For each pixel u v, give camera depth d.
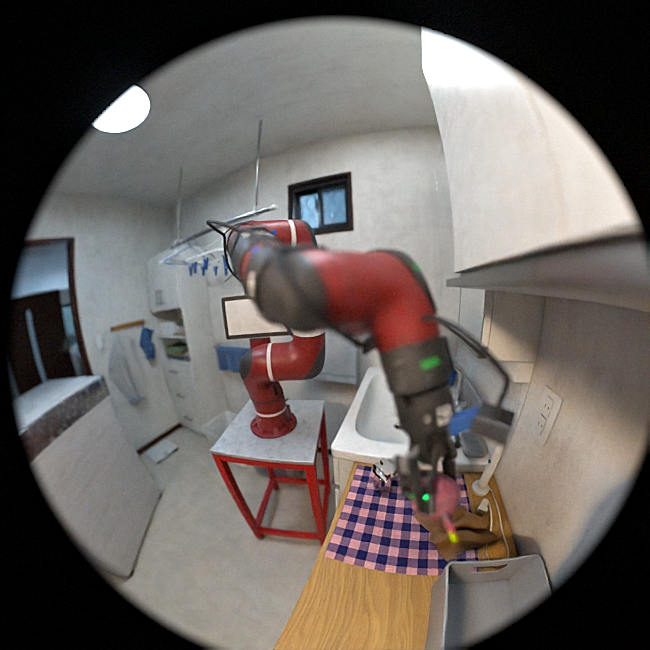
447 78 0.142
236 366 1.556
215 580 0.560
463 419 0.191
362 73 0.449
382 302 0.202
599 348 0.172
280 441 0.743
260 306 0.199
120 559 0.380
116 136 0.398
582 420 0.192
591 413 0.174
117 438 0.764
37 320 1.165
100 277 1.003
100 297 1.032
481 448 0.527
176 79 0.279
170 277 1.299
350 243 1.143
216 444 0.697
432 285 1.066
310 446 0.718
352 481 0.525
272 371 0.642
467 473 0.490
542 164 0.070
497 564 0.171
